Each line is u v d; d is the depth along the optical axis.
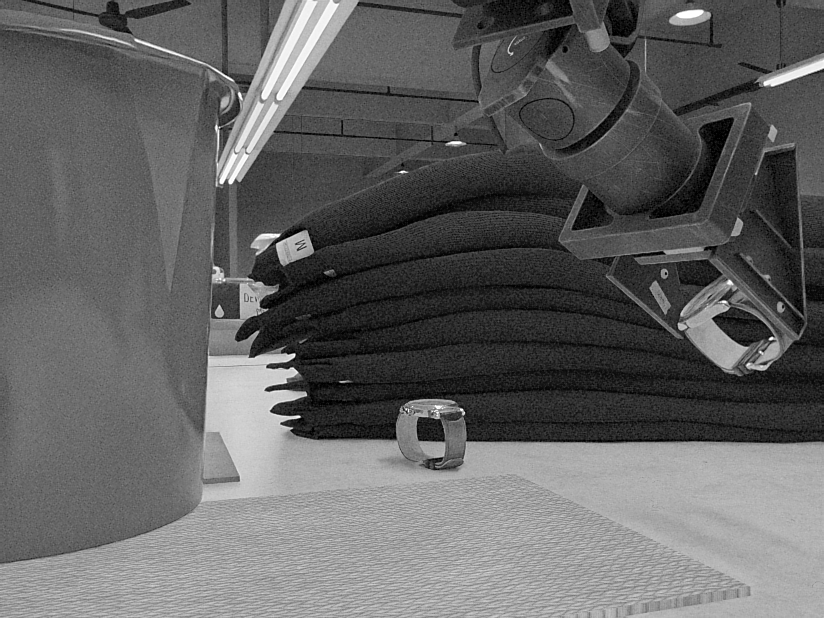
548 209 0.727
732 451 0.661
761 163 0.395
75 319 0.390
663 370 0.712
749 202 0.389
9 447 0.378
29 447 0.382
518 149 0.436
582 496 0.515
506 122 10.537
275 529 0.434
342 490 0.522
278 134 15.335
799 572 0.369
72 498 0.395
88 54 0.387
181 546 0.405
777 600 0.335
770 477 0.564
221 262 17.228
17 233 0.373
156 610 0.321
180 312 0.445
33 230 0.377
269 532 0.428
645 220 0.386
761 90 9.804
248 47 9.082
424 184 0.729
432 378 0.711
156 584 0.350
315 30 2.527
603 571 0.361
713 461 0.622
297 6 2.433
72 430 0.393
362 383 0.714
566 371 0.723
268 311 0.752
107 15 5.701
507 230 0.704
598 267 0.697
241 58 9.057
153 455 0.430
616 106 0.363
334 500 0.496
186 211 0.446
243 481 0.569
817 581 0.357
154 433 0.430
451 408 0.605
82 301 0.392
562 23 0.316
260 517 0.458
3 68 0.366
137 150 0.410
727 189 0.360
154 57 0.407
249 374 1.420
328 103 12.509
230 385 1.234
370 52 9.556
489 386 0.723
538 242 0.708
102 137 0.394
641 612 0.322
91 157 0.391
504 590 0.339
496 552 0.390
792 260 0.403
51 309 0.383
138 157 0.410
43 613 0.319
